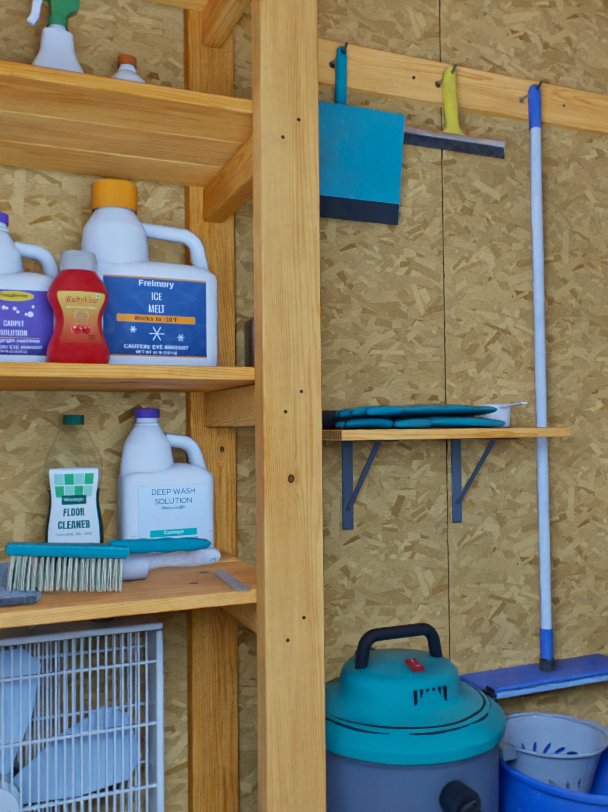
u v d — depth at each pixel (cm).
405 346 164.5
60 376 99.2
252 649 149.4
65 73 100.6
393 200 156.3
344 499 157.1
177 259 146.2
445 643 166.0
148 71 145.2
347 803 120.5
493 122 175.1
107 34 142.5
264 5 107.2
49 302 115.8
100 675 138.4
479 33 174.4
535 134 170.4
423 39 168.7
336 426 139.5
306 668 106.4
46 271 125.1
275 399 106.0
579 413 181.9
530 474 175.9
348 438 133.1
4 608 98.1
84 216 139.9
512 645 172.6
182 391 139.1
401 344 164.2
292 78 108.5
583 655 180.1
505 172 175.9
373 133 152.9
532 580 175.2
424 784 117.2
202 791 140.8
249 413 118.6
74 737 124.4
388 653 137.6
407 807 117.2
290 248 107.5
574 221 183.2
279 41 107.9
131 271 123.5
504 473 173.2
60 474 124.6
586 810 126.1
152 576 118.7
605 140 187.6
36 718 129.1
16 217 135.5
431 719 121.6
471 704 127.8
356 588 158.3
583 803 126.2
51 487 124.7
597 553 182.6
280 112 107.6
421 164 167.5
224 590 107.6
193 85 144.4
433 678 126.1
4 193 134.8
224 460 144.3
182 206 146.9
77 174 139.7
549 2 182.4
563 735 152.1
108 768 128.6
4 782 119.4
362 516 159.4
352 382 159.5
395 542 162.1
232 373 108.0
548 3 182.3
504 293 174.8
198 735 140.8
